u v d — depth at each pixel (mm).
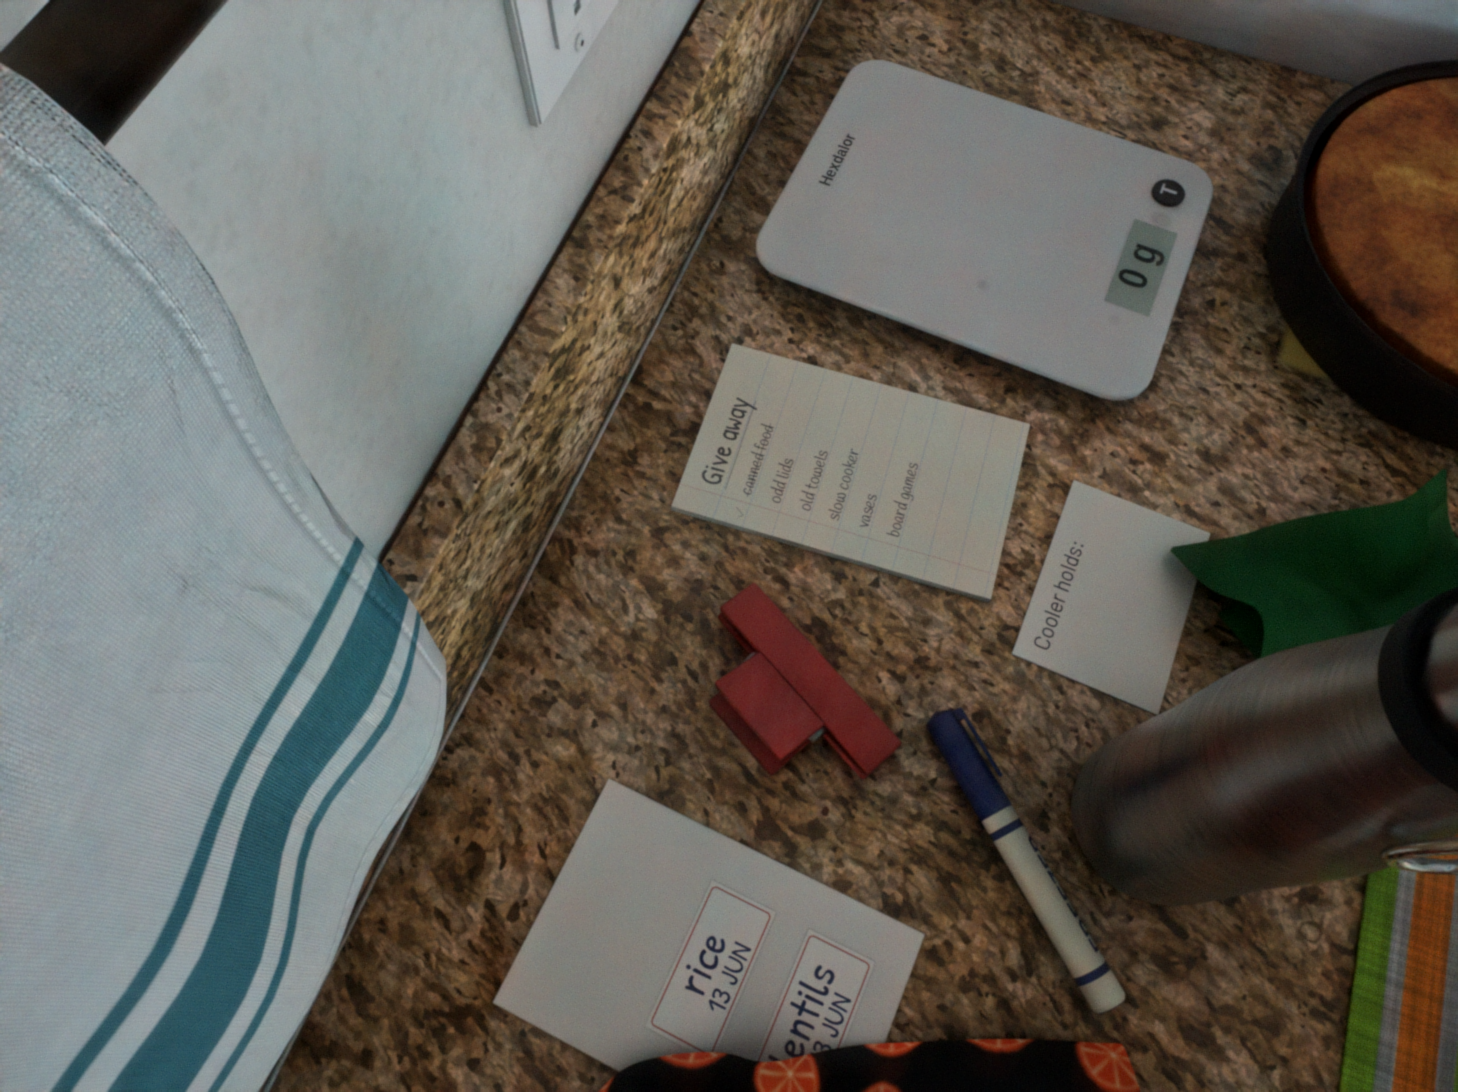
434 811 439
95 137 121
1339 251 505
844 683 451
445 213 340
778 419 514
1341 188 520
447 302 362
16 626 128
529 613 476
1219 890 360
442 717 295
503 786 444
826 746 453
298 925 236
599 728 455
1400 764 246
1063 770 450
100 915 161
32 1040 158
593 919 421
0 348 116
